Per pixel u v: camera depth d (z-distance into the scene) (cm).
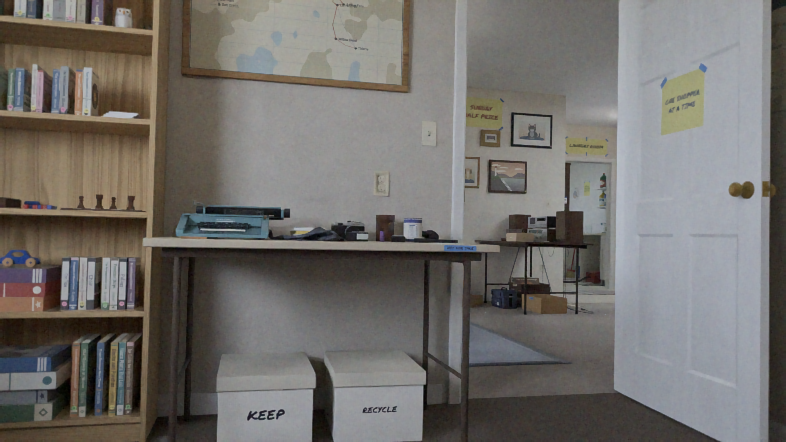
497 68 645.0
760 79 212.8
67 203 237.8
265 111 258.8
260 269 257.0
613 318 590.8
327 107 265.0
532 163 745.4
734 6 227.5
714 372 232.5
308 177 262.4
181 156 250.5
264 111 258.7
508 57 605.1
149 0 246.3
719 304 230.3
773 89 233.3
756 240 212.5
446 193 276.9
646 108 281.3
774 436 227.4
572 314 615.0
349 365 231.1
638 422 252.8
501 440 226.1
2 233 232.3
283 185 259.9
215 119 253.9
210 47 252.8
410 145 273.4
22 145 234.5
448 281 276.3
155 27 219.3
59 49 238.2
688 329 247.7
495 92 735.9
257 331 256.2
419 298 272.9
